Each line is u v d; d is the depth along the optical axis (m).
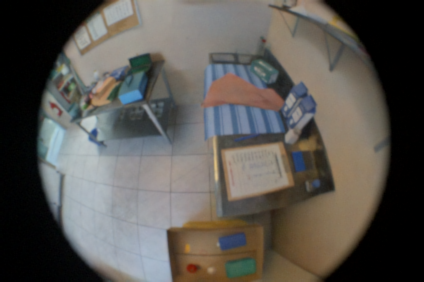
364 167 0.227
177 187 1.261
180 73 1.280
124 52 0.875
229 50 1.055
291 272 0.376
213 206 1.176
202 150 1.448
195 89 1.521
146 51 0.948
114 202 1.125
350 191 0.285
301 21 0.391
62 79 1.094
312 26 0.335
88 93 0.949
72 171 1.233
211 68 0.871
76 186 1.129
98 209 1.043
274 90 0.774
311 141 0.572
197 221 1.078
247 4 0.591
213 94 0.721
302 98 0.515
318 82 0.471
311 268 0.317
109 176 1.270
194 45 0.986
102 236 0.871
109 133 1.303
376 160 0.167
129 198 1.171
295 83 0.687
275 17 0.620
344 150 0.352
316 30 0.325
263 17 0.690
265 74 0.756
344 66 0.264
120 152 1.428
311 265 0.334
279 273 0.416
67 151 1.402
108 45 0.721
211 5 0.617
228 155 0.567
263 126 0.639
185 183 1.282
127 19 0.557
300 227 0.599
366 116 0.214
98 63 0.852
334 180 0.401
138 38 0.790
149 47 0.916
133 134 1.289
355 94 0.252
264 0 0.523
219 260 0.553
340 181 0.360
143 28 0.710
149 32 0.768
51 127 1.784
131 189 1.221
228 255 0.570
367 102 0.196
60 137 1.567
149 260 0.841
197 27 0.813
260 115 0.671
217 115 0.666
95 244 0.772
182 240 0.617
